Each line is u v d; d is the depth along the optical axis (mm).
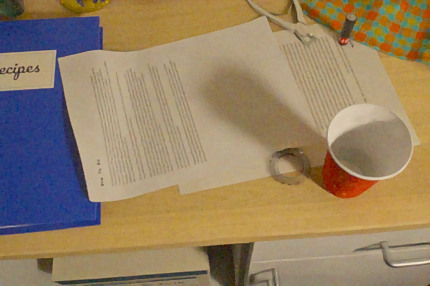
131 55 602
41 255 494
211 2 643
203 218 495
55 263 908
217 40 610
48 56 573
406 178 507
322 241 546
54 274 898
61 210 478
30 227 496
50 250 487
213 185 512
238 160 525
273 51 596
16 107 536
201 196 507
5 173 495
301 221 489
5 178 493
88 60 572
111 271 896
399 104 551
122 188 513
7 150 509
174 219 496
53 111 535
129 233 491
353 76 573
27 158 505
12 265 849
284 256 613
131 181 518
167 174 521
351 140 480
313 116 548
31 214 475
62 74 560
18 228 496
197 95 569
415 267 789
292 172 516
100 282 972
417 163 515
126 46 613
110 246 486
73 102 538
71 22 601
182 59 597
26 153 508
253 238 490
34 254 489
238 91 569
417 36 594
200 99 566
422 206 491
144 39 617
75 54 575
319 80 572
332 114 549
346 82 569
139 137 545
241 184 512
